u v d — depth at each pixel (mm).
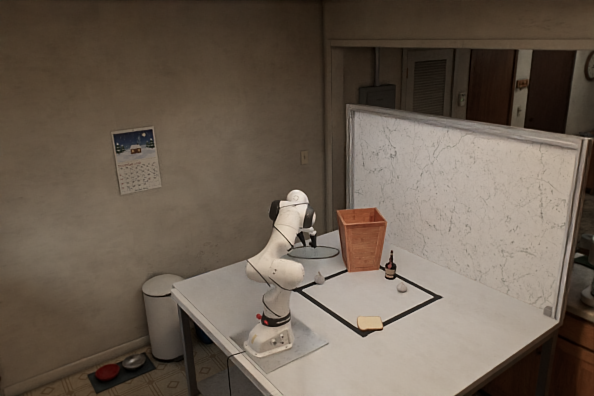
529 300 2387
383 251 2996
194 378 2850
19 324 3098
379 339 2148
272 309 2046
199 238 3715
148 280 3453
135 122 3220
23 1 2700
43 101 2876
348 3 3618
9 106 2781
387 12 3328
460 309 2361
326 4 3820
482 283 2789
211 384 2899
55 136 2959
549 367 2327
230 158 3705
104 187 3204
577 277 2635
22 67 2772
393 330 2210
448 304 2406
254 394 2811
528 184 2263
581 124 6888
